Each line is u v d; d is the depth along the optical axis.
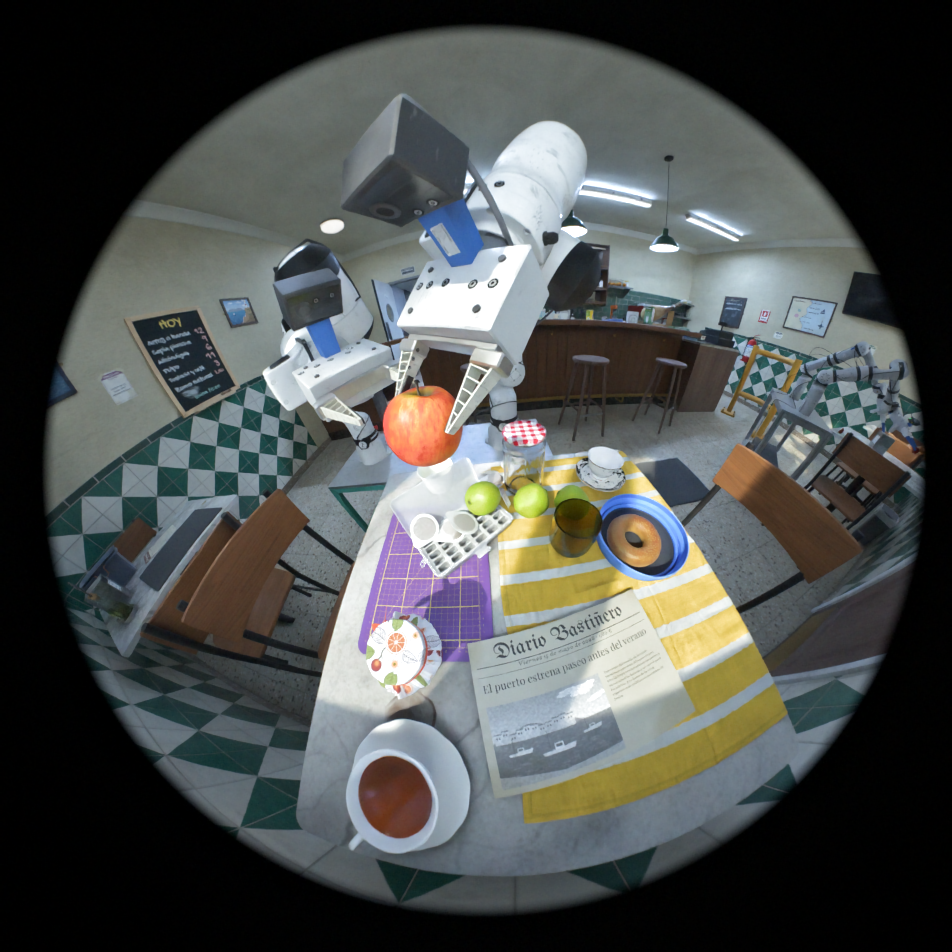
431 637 0.197
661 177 0.819
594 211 1.780
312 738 0.129
